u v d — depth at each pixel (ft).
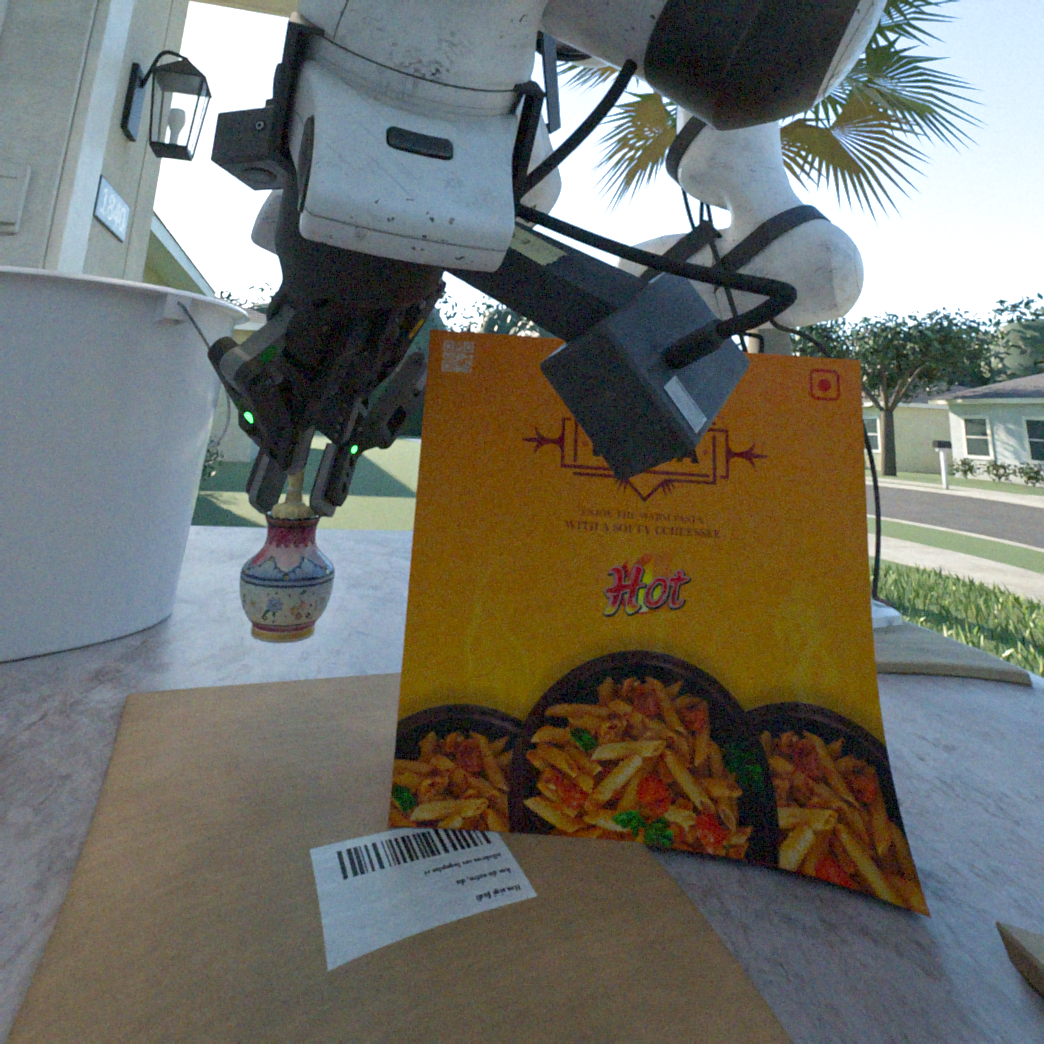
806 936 0.889
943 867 1.068
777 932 0.883
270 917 0.812
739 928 0.874
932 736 1.438
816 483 1.076
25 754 1.173
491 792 0.963
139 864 0.897
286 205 0.899
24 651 1.544
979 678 1.817
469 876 0.870
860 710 1.005
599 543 1.045
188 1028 0.730
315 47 0.750
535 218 0.863
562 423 1.083
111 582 1.665
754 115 0.851
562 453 1.073
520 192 0.859
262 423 0.970
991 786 1.310
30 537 1.564
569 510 1.054
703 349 0.694
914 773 1.282
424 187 0.677
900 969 0.895
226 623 1.865
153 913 0.832
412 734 0.977
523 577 1.030
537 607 1.021
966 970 0.930
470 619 1.014
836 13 0.740
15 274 1.614
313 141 0.685
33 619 1.555
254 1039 0.715
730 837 0.964
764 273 2.211
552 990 0.751
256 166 1.296
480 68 0.740
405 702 0.986
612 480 1.066
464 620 1.014
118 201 6.328
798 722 0.998
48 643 1.568
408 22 0.704
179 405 1.832
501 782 0.967
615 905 0.849
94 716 1.279
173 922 0.819
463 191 0.695
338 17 0.721
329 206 0.641
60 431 1.611
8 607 1.537
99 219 5.862
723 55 0.776
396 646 1.763
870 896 0.974
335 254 0.870
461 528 1.042
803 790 0.980
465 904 0.830
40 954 0.840
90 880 0.886
